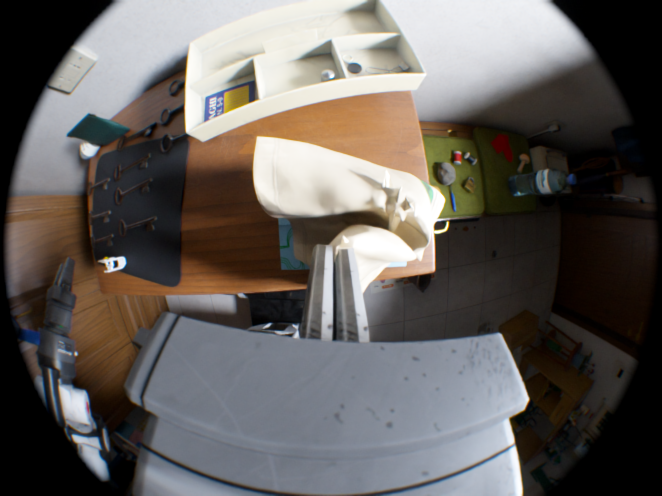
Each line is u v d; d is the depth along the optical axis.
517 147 0.616
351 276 0.080
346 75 0.165
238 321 1.213
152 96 0.246
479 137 0.622
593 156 0.503
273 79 0.190
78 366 0.338
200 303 1.202
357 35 0.156
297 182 0.150
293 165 0.149
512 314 1.208
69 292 0.143
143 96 0.244
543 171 0.440
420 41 0.262
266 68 0.187
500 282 1.171
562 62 0.131
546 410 0.749
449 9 0.155
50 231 0.314
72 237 0.458
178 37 0.161
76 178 0.382
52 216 0.323
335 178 0.151
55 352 0.082
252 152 0.268
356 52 0.183
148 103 0.248
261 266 0.290
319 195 0.154
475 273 1.161
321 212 0.172
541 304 1.202
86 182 0.465
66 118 0.129
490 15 0.130
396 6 0.176
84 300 0.498
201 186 0.274
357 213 0.230
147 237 0.282
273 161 0.147
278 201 0.161
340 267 0.085
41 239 0.257
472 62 0.291
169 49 0.178
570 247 1.001
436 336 1.222
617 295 0.451
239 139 0.265
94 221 0.277
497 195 0.648
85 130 0.161
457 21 0.179
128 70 0.164
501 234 1.125
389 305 1.189
